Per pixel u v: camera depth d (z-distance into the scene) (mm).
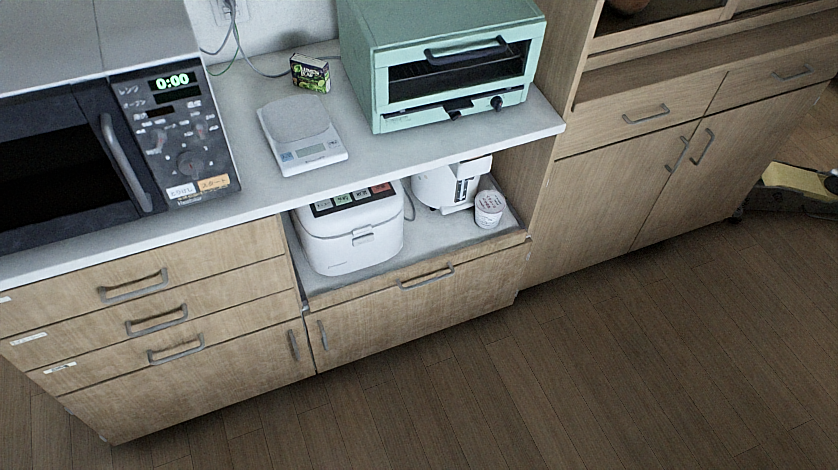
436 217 1684
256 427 1807
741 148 1866
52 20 962
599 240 1982
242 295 1349
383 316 1690
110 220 1078
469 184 1625
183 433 1790
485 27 1143
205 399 1660
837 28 1546
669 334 2038
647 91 1401
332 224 1365
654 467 1769
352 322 1647
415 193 1697
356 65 1250
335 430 1809
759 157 1967
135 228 1115
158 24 964
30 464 1725
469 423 1833
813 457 1800
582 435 1821
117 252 1093
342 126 1296
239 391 1702
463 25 1141
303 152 1210
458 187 1602
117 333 1279
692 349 2007
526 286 2039
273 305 1429
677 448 1805
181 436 1785
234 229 1169
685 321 2071
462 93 1238
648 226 2048
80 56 909
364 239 1423
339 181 1200
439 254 1607
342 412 1843
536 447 1795
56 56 907
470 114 1331
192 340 1410
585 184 1664
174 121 972
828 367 1981
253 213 1153
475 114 1332
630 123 1460
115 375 1398
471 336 2013
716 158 1852
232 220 1146
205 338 1425
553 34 1271
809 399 1911
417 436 1805
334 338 1678
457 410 1857
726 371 1962
